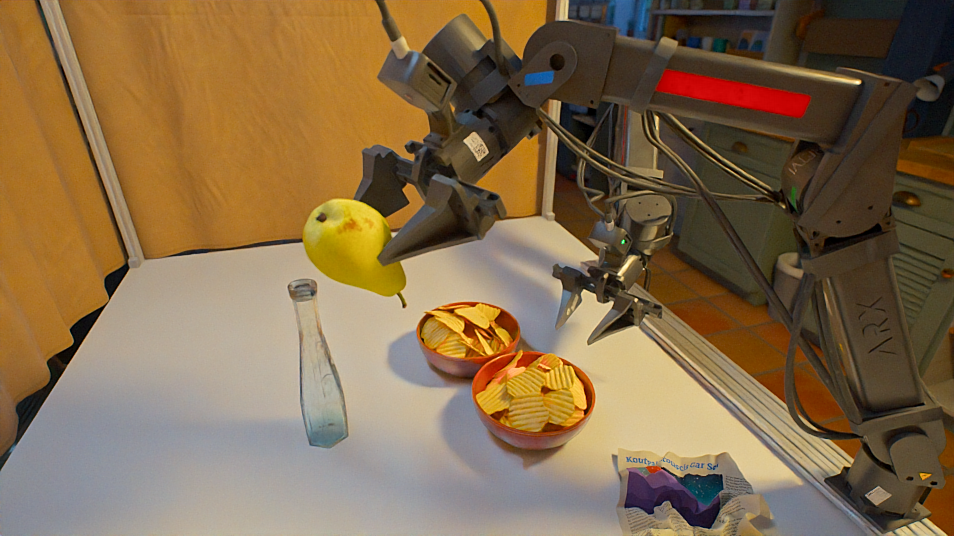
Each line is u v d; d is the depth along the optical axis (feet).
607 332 2.285
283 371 2.535
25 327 2.340
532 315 3.028
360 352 2.682
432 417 2.261
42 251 2.672
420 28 3.567
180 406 2.304
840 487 1.847
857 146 1.221
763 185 1.583
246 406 2.309
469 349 2.408
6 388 2.247
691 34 11.545
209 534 1.747
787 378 1.485
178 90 3.282
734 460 2.064
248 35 3.294
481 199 1.296
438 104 1.290
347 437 2.150
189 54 3.223
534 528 1.782
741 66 1.261
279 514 1.819
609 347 2.749
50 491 1.894
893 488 1.682
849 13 8.196
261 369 2.547
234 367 2.558
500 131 1.462
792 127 1.291
